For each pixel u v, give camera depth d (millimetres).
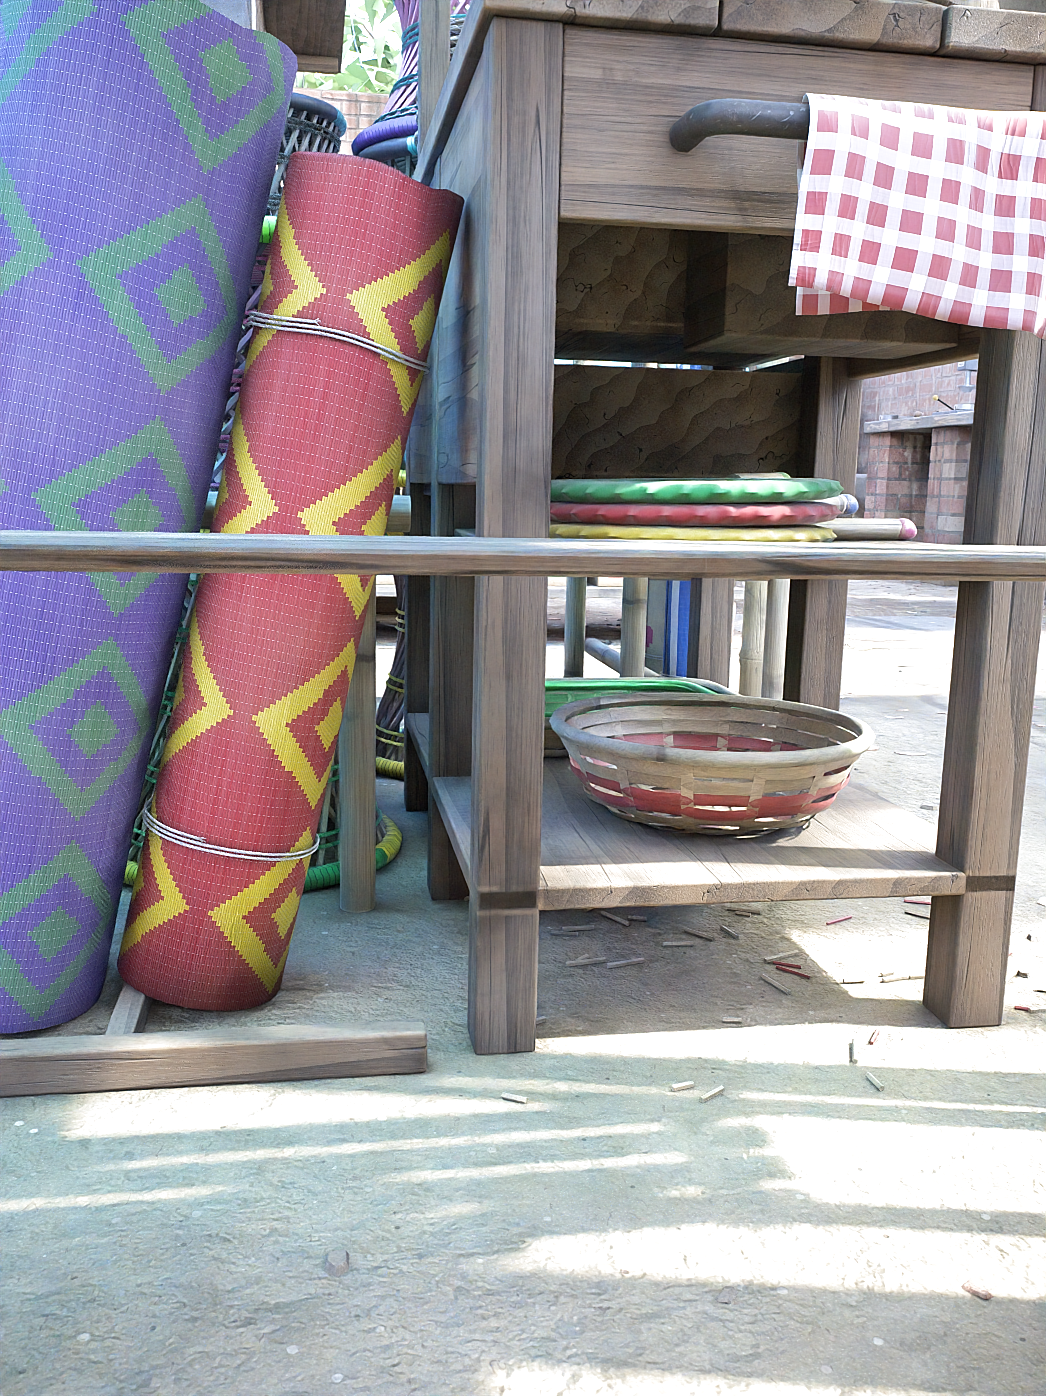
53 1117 858
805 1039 1007
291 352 932
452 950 1181
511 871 941
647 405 1315
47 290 854
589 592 3392
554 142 850
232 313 947
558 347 1451
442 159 1170
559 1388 611
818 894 988
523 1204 767
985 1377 626
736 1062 963
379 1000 1063
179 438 925
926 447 6591
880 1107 898
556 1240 731
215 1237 726
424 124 1316
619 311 1292
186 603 1611
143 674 968
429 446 1321
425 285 954
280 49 910
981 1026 1037
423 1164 809
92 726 936
